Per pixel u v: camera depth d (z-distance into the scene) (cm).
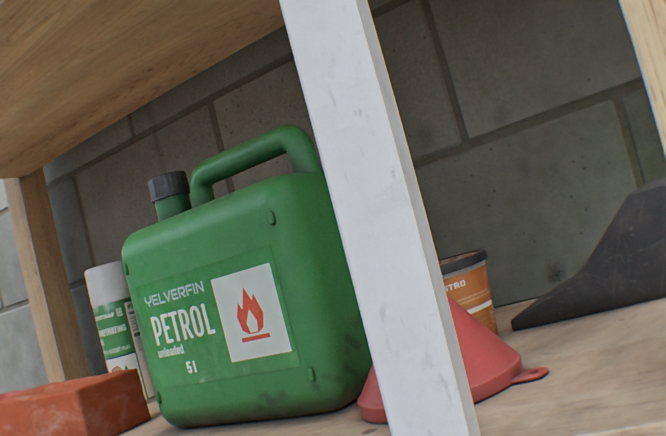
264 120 121.3
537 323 71.2
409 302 34.2
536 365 55.9
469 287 69.5
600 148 88.6
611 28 86.1
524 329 72.2
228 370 66.6
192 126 131.6
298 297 61.2
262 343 63.7
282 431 60.8
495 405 48.7
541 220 94.4
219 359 67.2
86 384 79.9
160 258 70.8
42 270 148.0
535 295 95.8
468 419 34.3
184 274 68.9
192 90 130.6
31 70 90.4
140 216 142.7
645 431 35.0
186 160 133.3
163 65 106.5
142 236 73.0
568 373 50.2
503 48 95.3
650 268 63.7
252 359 64.7
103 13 80.4
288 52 117.2
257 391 64.8
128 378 84.0
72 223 157.1
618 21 85.4
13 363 180.3
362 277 34.9
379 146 34.5
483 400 51.0
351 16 34.9
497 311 89.6
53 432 80.9
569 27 89.4
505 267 98.1
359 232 34.9
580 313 68.3
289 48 116.7
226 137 126.8
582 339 59.1
